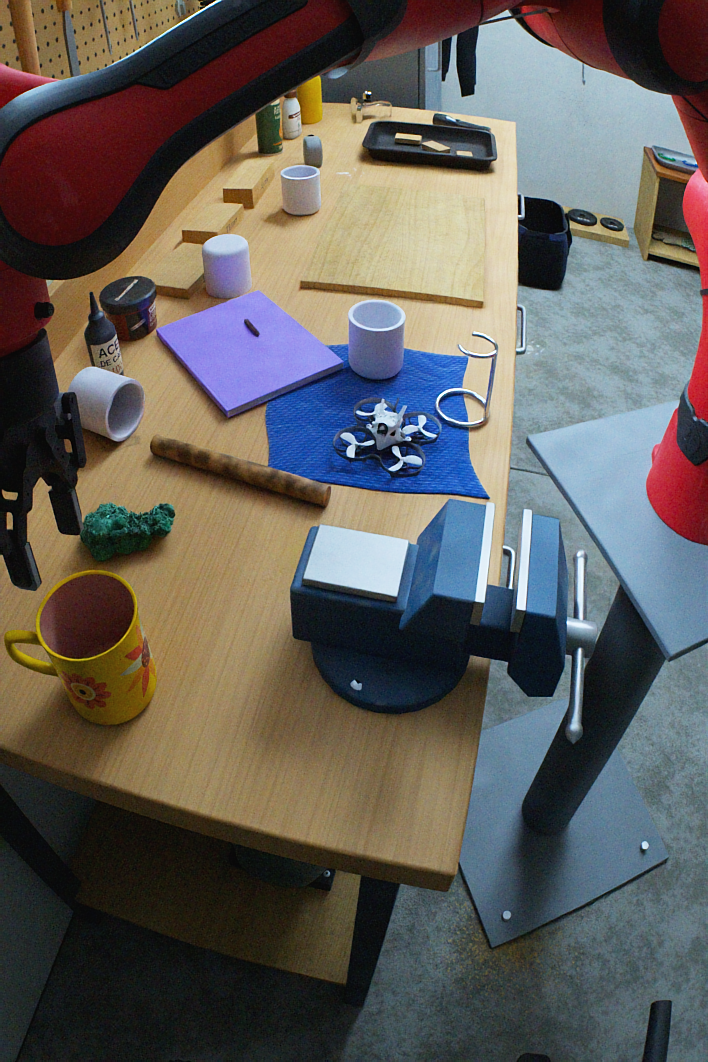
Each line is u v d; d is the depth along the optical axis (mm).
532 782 1378
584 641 578
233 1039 1176
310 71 319
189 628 694
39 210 314
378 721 616
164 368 974
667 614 697
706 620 685
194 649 678
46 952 1253
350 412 882
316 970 1113
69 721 635
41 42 794
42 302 453
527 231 2652
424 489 788
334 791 577
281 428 870
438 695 615
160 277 1113
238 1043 1170
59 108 298
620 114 2831
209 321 1024
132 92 304
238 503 797
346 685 626
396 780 578
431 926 1297
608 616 989
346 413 882
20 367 456
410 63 1732
